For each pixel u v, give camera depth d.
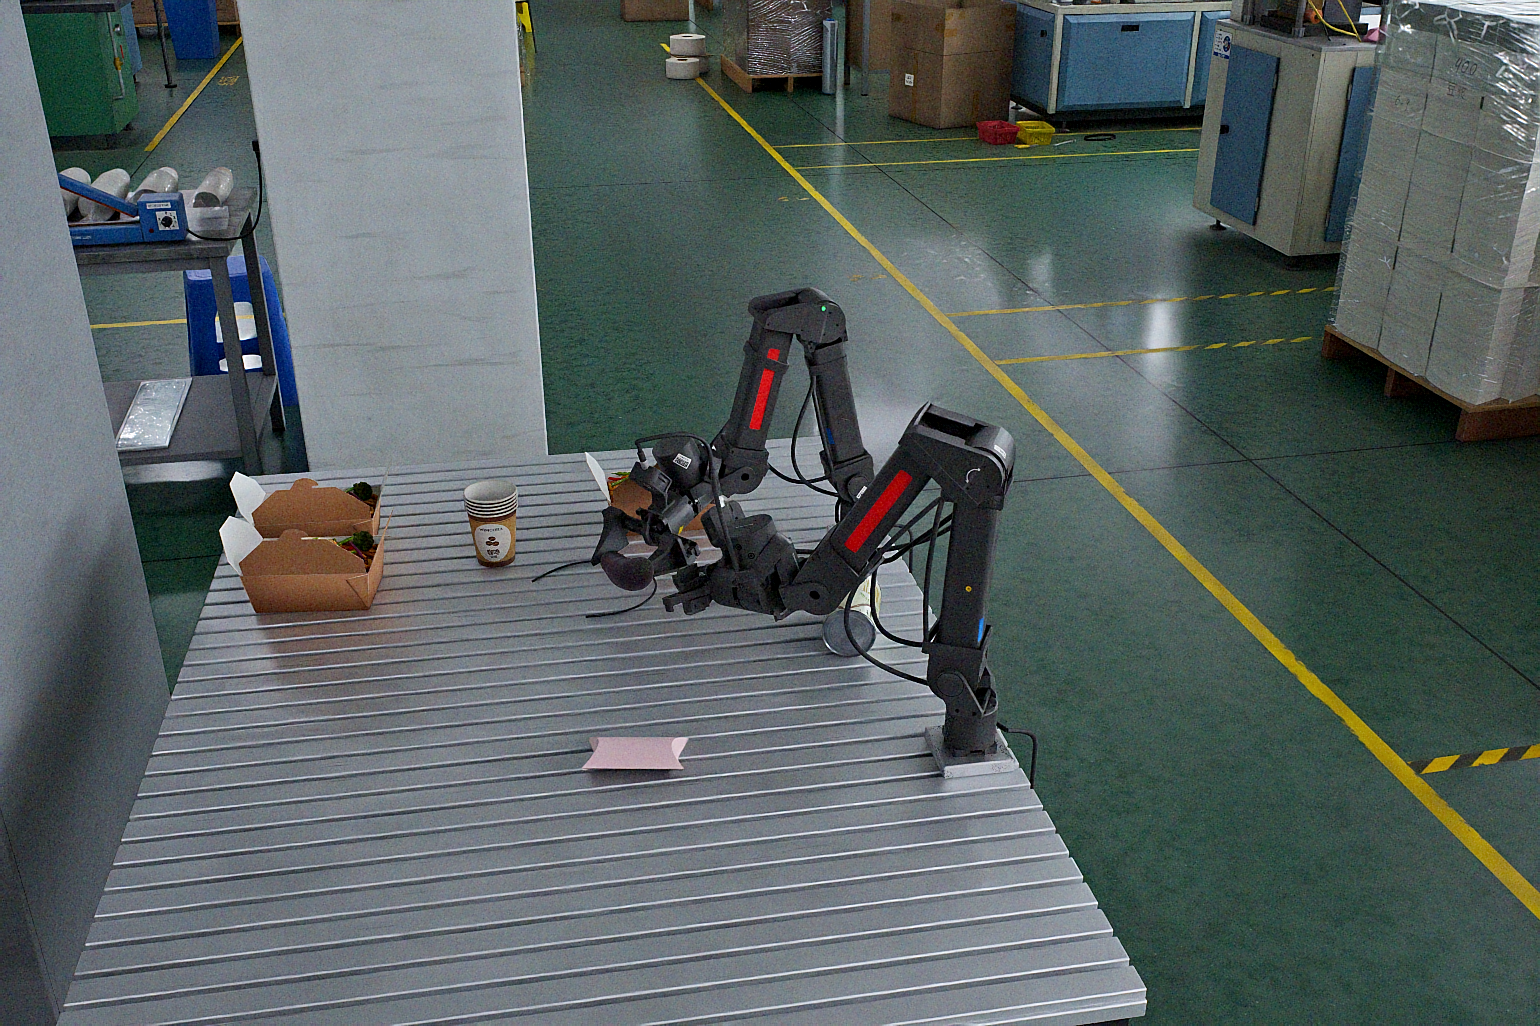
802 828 1.608
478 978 1.400
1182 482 4.422
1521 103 4.321
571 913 1.484
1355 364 5.377
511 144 3.697
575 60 12.008
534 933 1.456
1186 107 9.352
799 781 1.686
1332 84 6.061
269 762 1.722
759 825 1.612
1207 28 9.130
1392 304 5.021
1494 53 4.432
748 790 1.670
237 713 1.811
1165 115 9.398
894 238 6.969
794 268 6.505
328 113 3.571
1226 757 3.131
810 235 7.016
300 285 3.737
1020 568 3.916
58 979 1.948
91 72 8.541
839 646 1.930
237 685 1.870
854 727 1.786
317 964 1.416
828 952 1.432
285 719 1.800
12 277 2.032
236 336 4.000
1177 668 3.457
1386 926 2.655
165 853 1.567
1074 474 4.475
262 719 1.800
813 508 2.350
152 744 2.569
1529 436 4.755
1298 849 2.852
